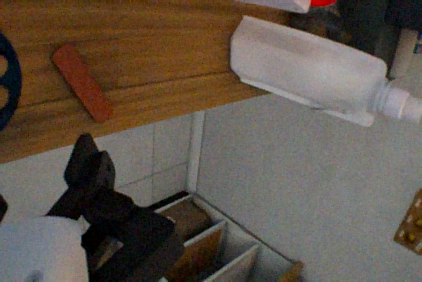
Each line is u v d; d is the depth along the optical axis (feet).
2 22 0.722
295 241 4.867
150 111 1.235
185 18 1.167
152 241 0.321
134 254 0.310
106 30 0.961
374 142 3.600
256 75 1.364
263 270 5.381
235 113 5.155
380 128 3.506
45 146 0.965
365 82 1.057
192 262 5.473
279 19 1.590
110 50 1.002
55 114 0.950
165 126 5.534
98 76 1.010
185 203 6.081
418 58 2.472
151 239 0.324
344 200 4.078
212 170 5.916
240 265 5.041
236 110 5.123
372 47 1.893
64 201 0.377
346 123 3.819
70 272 0.261
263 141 4.875
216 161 5.774
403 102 0.966
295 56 1.188
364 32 1.904
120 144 4.976
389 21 1.780
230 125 5.302
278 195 4.910
